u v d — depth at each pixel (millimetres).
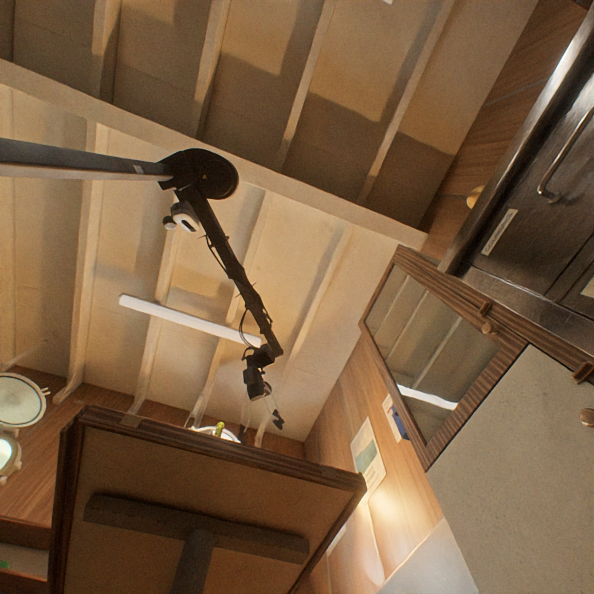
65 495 734
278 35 1740
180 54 1773
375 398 1941
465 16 1714
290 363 2496
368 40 1751
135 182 2053
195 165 833
